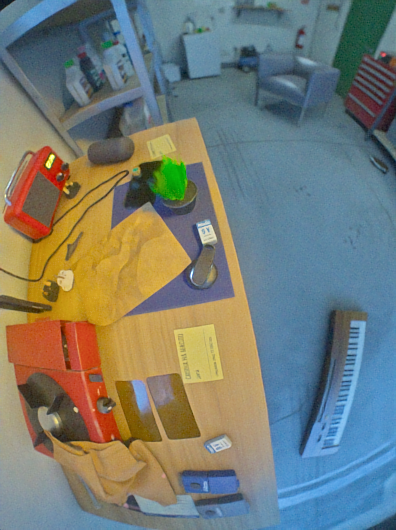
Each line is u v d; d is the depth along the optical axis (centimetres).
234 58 207.8
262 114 167.5
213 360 30.4
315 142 150.2
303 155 145.1
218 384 29.3
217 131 161.2
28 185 29.6
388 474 56.0
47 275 38.2
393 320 99.6
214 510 18.3
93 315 33.3
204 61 181.1
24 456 16.9
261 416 26.8
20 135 31.9
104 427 22.8
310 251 121.1
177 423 27.5
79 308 35.0
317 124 159.9
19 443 17.8
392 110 102.4
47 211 37.5
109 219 39.9
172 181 28.1
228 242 35.7
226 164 146.5
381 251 115.0
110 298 34.5
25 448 18.4
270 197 134.4
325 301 111.4
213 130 162.1
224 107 176.0
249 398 28.1
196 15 120.3
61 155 56.3
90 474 15.7
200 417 27.7
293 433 88.7
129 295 34.3
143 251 36.3
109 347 32.4
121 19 19.3
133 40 27.1
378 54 78.3
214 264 33.3
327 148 147.2
